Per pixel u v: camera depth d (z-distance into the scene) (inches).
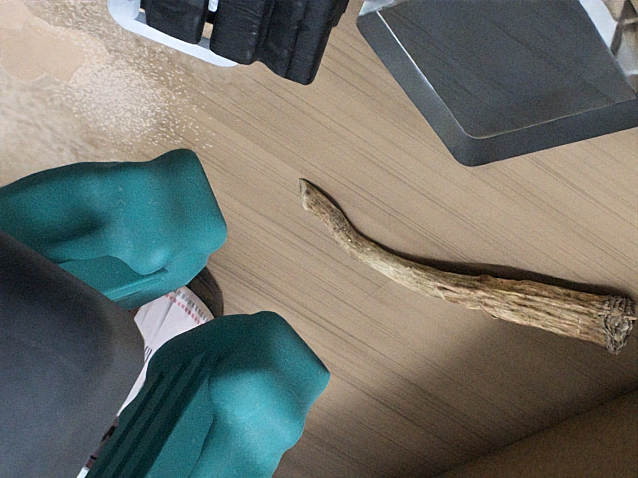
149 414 7.03
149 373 7.55
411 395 17.25
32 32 13.86
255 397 6.97
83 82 14.26
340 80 13.12
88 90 14.33
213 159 14.71
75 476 2.59
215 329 7.28
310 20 10.84
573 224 13.71
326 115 13.58
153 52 13.65
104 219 6.86
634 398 15.48
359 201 14.50
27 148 15.64
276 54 11.29
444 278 14.67
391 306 15.84
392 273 14.87
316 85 13.28
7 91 14.91
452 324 15.74
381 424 18.07
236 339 7.20
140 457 6.64
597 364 15.47
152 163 7.00
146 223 6.82
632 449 14.92
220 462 6.91
